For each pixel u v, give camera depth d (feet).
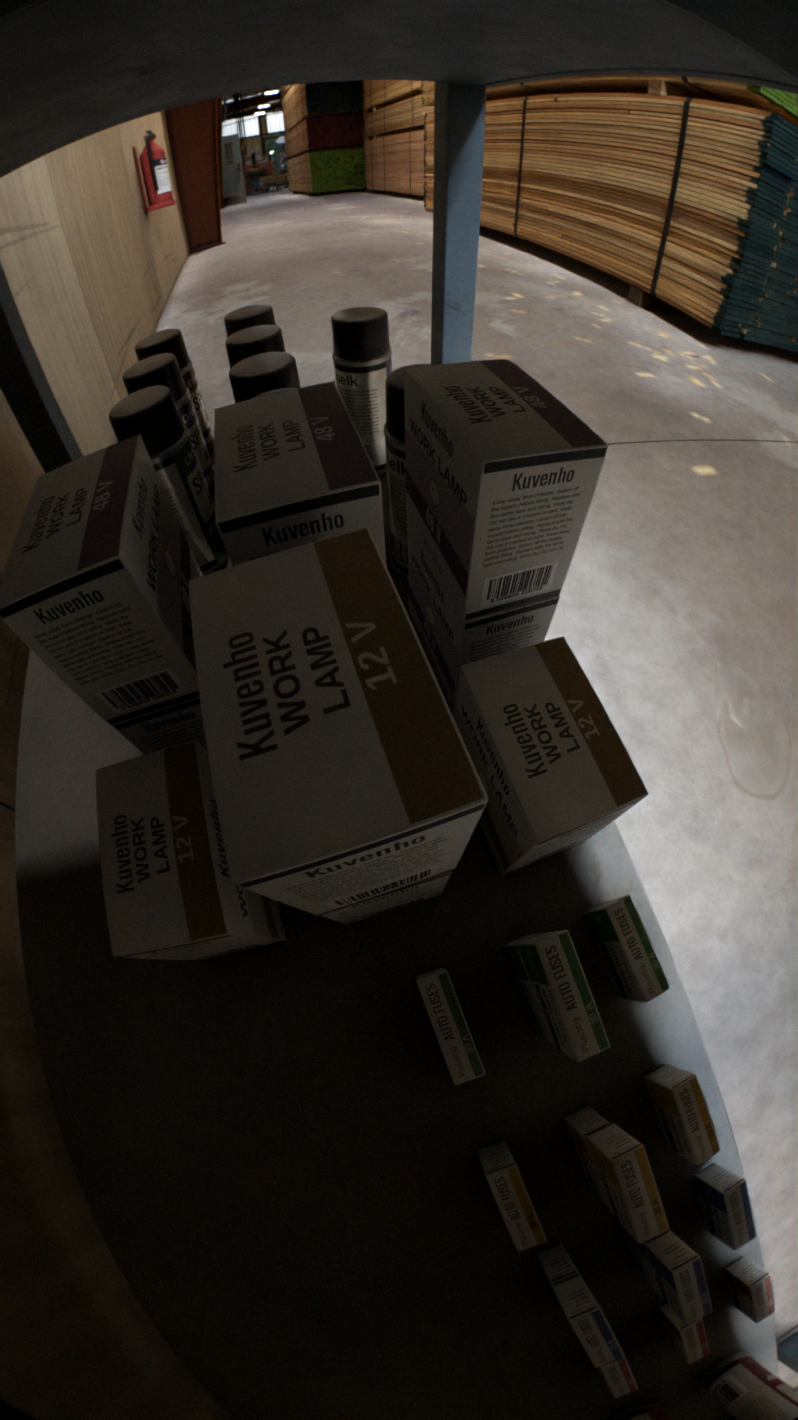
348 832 0.401
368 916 1.005
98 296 2.843
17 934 1.162
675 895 1.668
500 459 0.663
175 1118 0.783
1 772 1.375
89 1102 0.767
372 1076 0.874
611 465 3.027
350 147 18.476
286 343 4.228
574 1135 0.742
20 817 1.146
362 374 1.452
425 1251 0.626
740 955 1.518
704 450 3.247
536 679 0.925
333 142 16.979
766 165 2.205
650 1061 0.859
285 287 5.638
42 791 1.191
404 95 10.638
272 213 14.510
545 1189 0.709
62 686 1.373
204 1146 0.752
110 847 0.754
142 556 0.671
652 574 2.501
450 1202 0.703
